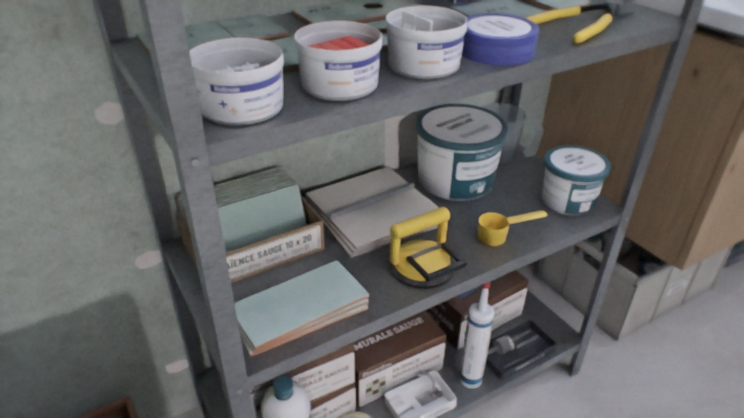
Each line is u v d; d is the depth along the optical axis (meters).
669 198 1.254
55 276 1.023
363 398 1.225
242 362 0.807
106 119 0.931
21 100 0.856
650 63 1.200
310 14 0.950
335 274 0.977
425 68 0.745
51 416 1.172
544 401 1.396
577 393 1.416
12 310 1.015
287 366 0.868
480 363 1.234
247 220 1.031
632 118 1.274
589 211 1.164
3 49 0.814
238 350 0.790
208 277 0.700
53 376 1.127
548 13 0.939
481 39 0.789
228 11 0.945
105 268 1.066
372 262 1.040
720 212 1.225
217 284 0.713
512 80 0.808
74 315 1.082
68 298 1.058
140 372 1.234
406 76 0.761
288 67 0.774
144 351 1.211
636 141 1.283
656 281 1.481
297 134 0.667
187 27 0.890
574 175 1.099
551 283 1.708
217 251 0.687
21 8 0.800
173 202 1.069
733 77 1.069
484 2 1.012
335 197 1.159
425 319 1.292
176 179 1.048
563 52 0.841
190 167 0.613
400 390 1.253
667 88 1.013
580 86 1.370
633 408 1.385
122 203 1.018
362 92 0.703
